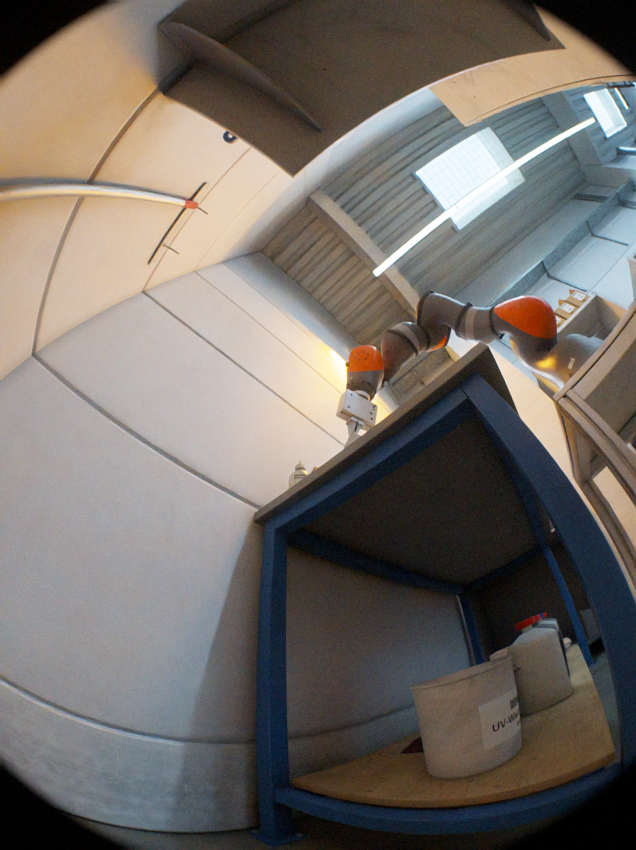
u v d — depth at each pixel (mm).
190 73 147
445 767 134
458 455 581
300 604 623
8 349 297
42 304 349
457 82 440
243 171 765
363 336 4572
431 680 351
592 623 627
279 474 919
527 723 182
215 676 347
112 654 247
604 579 135
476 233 3441
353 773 202
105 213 347
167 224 658
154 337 825
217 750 214
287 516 634
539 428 1573
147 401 661
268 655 398
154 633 333
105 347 625
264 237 2806
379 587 905
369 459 538
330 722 390
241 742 255
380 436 532
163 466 592
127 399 608
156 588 399
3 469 260
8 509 239
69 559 298
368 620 745
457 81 433
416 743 295
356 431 758
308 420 1336
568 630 900
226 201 920
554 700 200
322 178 2249
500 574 1179
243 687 362
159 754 147
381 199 3223
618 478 231
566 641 734
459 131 2266
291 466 999
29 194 117
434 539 834
